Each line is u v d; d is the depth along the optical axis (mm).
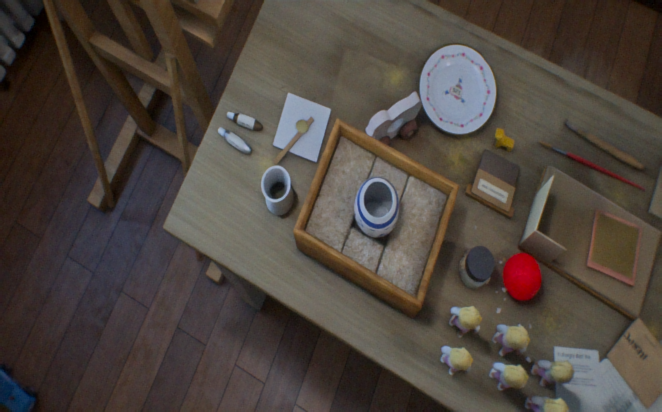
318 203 1003
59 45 1369
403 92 1136
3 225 1897
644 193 1073
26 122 1993
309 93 1139
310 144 1102
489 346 1005
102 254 1866
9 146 1971
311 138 1105
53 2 1292
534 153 1097
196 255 1776
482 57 1134
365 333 1014
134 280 1841
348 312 1024
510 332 892
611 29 2048
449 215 966
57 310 1820
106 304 1823
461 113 1115
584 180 1081
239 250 1057
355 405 1729
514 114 1119
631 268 1004
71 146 1967
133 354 1781
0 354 1788
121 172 1924
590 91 1129
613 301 997
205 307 1814
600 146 1087
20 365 1778
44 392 1755
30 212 1907
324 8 1189
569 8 2073
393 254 977
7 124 1993
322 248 954
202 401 1740
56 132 1981
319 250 968
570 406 976
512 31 2053
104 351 1785
